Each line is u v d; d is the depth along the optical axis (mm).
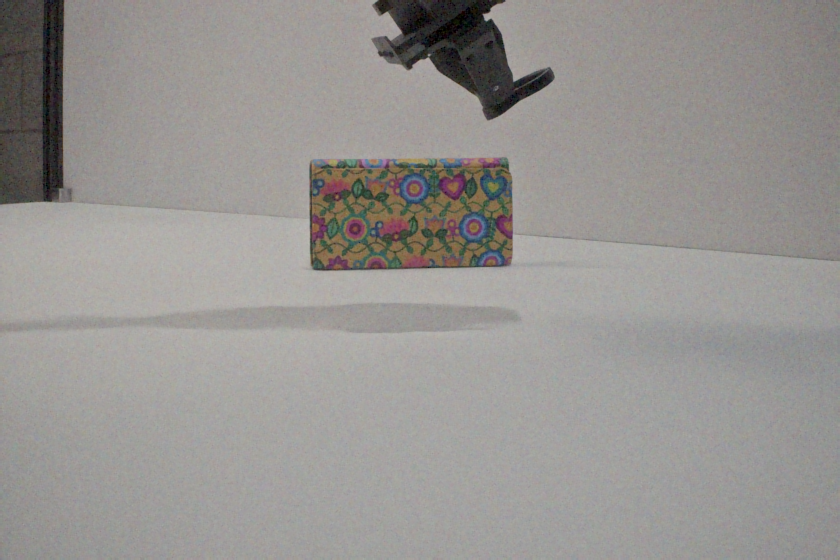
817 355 615
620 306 797
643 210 1253
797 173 1130
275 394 520
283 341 653
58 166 1988
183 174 1766
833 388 531
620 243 1266
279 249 1169
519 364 594
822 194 1114
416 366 587
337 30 1524
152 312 751
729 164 1179
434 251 1012
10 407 479
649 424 469
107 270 980
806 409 490
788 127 1131
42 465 395
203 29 1705
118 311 753
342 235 989
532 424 470
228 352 618
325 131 1556
